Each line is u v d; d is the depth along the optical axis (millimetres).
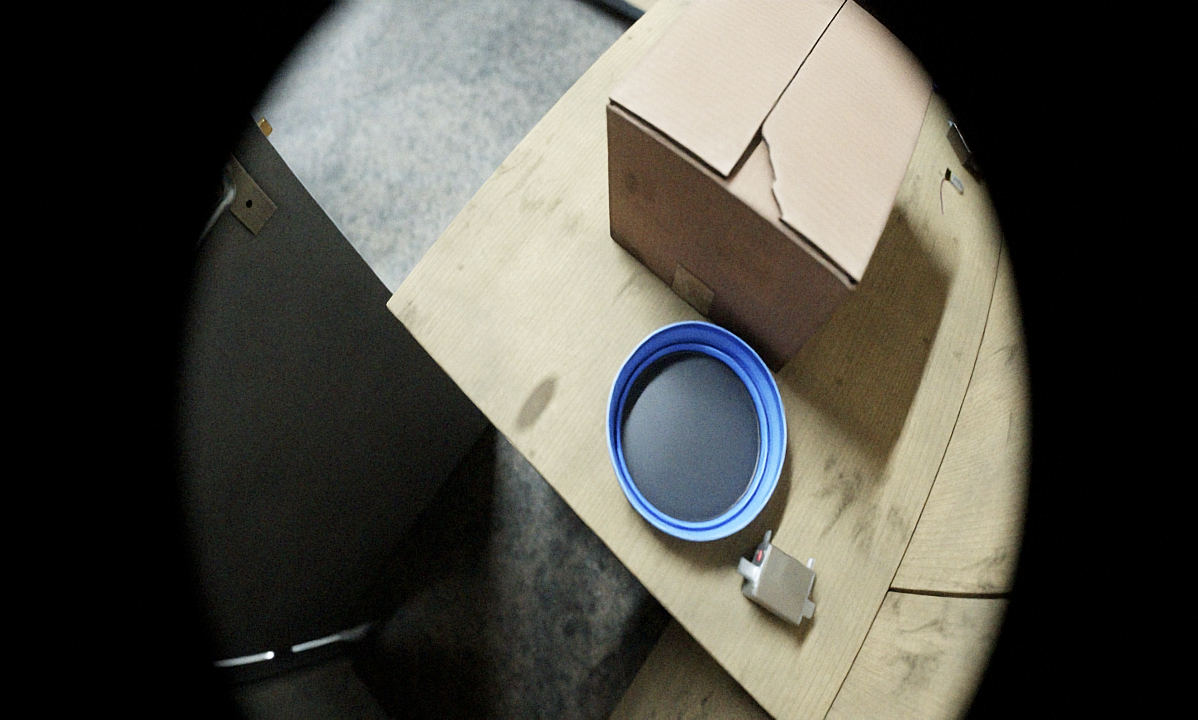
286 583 845
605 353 426
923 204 456
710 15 322
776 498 388
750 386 402
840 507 383
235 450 556
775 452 378
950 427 395
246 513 638
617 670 1161
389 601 1223
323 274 544
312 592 961
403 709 1152
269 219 431
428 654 1186
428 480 1187
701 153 287
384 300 674
